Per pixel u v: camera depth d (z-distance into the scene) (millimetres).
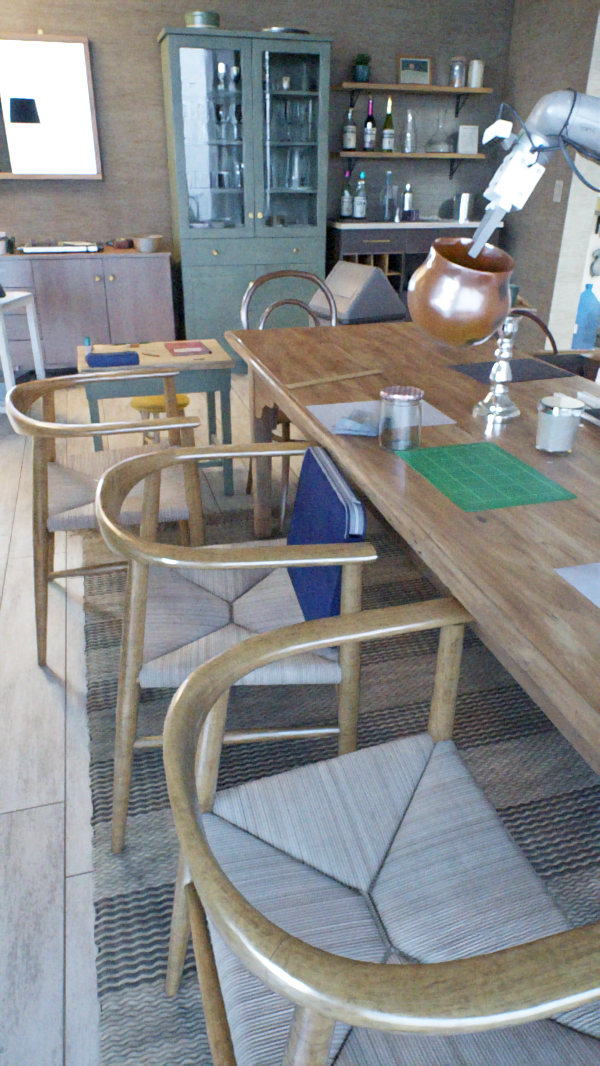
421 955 884
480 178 5207
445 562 1066
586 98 1270
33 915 1390
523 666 877
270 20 4437
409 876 974
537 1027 792
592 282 5813
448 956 877
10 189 4460
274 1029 787
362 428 1543
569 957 595
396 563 2624
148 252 4433
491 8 4738
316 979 571
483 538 1131
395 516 1218
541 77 4582
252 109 4297
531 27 4619
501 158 5108
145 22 4273
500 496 1270
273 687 1995
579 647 875
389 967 585
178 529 2855
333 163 4895
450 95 4906
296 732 1401
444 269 1322
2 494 3154
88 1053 1175
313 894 947
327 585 1338
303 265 4764
